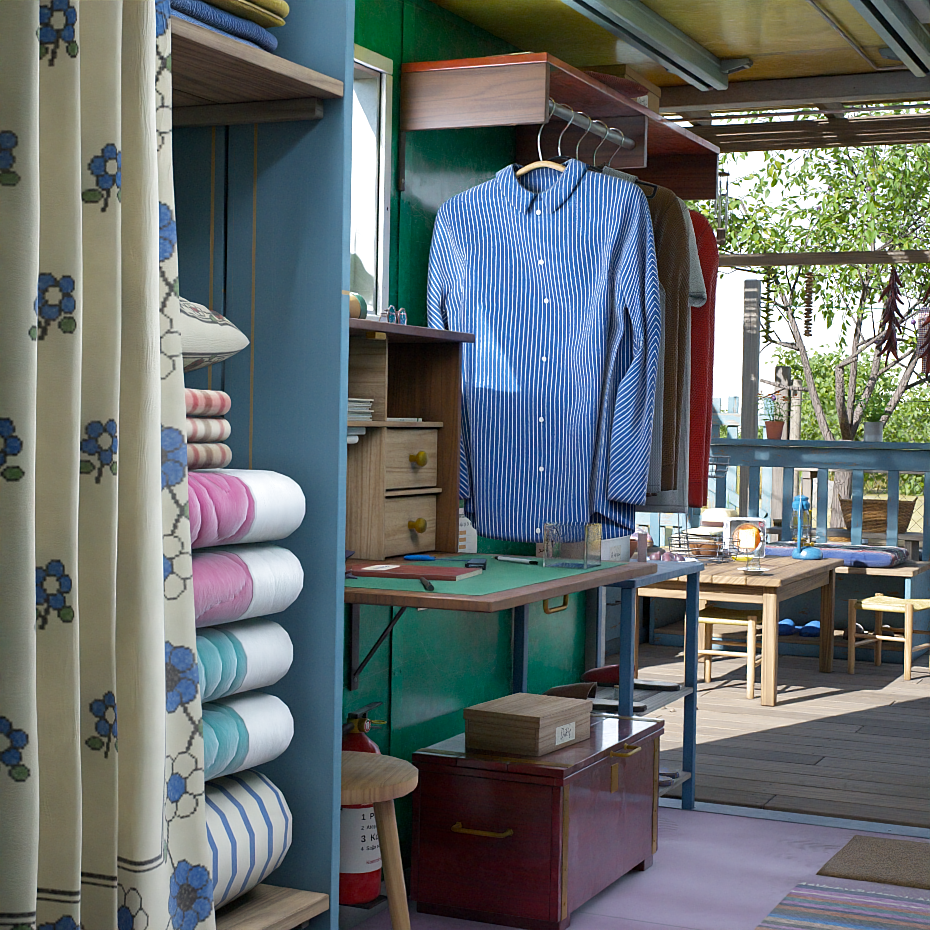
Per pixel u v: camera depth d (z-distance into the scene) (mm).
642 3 3493
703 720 5655
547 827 3267
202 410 1964
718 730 5480
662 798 4476
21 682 1473
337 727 2128
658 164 4399
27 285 1472
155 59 1709
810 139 7791
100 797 1597
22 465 1471
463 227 3401
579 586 2702
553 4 3522
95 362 1589
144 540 1638
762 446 7926
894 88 4111
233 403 2176
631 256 3231
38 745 1548
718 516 7616
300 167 2129
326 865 2128
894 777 4797
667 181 4390
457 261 3418
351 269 3336
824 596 6793
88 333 1591
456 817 3348
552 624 4244
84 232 1590
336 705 2124
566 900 3296
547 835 3267
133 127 1628
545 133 3908
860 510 7746
